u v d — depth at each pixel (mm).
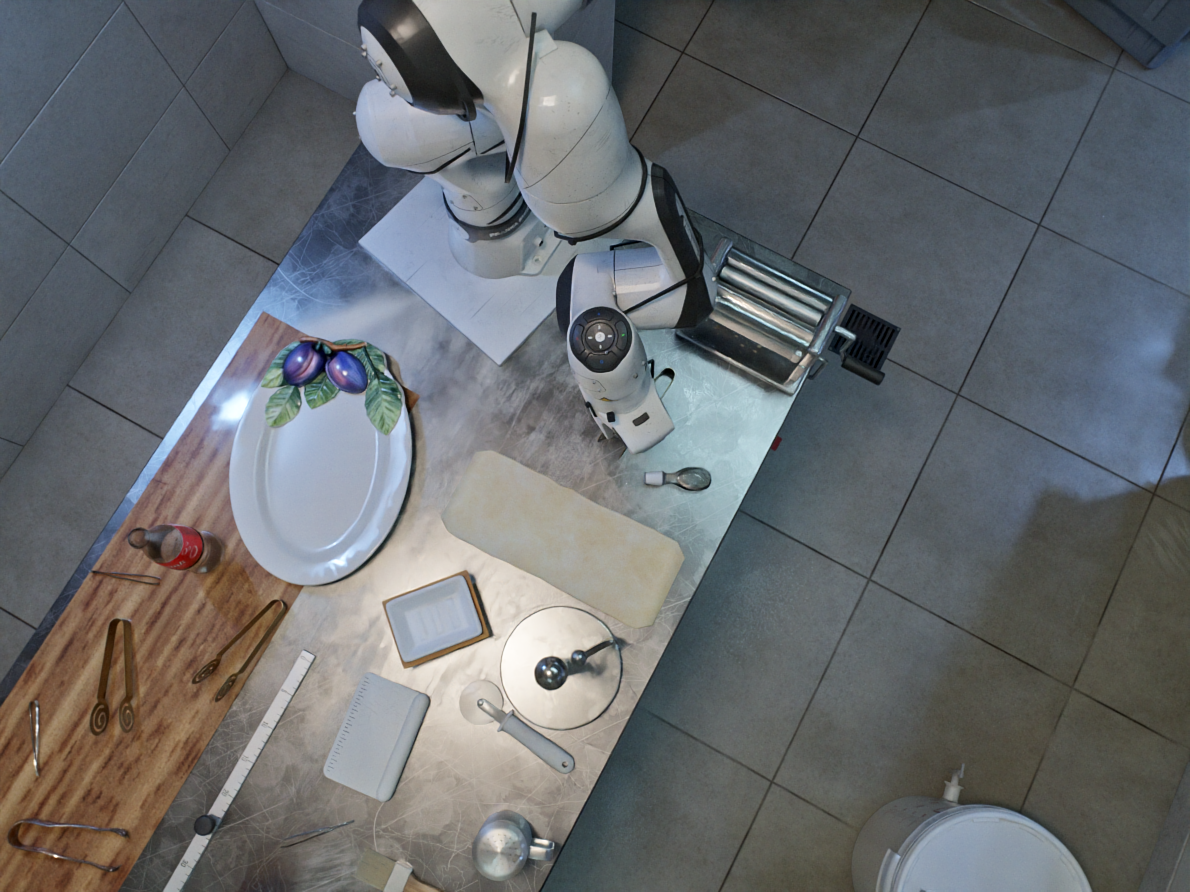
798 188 2383
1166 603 2164
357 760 1241
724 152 2404
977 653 2137
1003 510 2208
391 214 1406
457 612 1268
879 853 1863
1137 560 2185
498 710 1251
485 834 1142
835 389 2269
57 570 2162
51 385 2205
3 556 2168
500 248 1312
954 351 2292
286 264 1400
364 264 1401
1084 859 2043
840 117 2427
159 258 2330
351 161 1437
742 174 2391
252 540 1283
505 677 1252
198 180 2332
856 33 2481
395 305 1386
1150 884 2001
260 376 1360
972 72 2458
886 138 2416
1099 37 2484
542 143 758
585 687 1250
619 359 986
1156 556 2187
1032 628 2150
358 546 1284
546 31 742
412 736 1238
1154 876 2002
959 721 2104
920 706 2111
